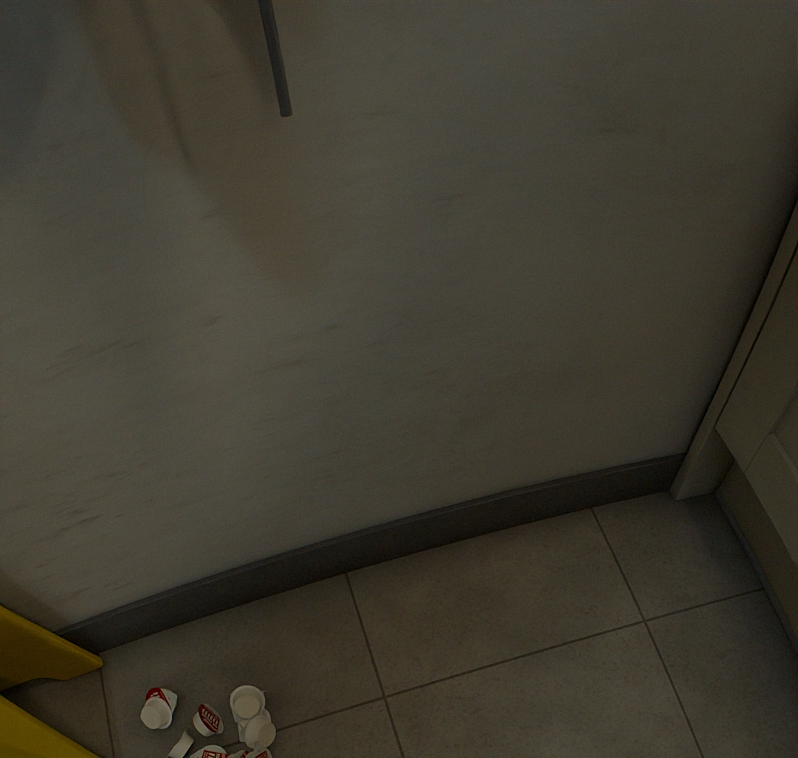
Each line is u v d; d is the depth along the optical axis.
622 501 0.812
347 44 0.236
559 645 0.762
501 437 0.642
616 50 0.260
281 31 0.223
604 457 0.722
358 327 0.460
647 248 0.435
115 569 0.648
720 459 0.738
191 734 0.745
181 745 0.710
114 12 0.201
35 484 0.495
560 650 0.760
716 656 0.755
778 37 0.266
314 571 0.767
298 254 0.380
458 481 0.695
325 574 0.780
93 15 0.200
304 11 0.217
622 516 0.806
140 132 0.251
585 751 0.729
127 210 0.300
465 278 0.438
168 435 0.504
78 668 0.745
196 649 0.772
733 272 0.469
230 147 0.282
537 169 0.347
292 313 0.429
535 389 0.584
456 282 0.440
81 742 0.746
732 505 0.786
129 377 0.433
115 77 0.221
